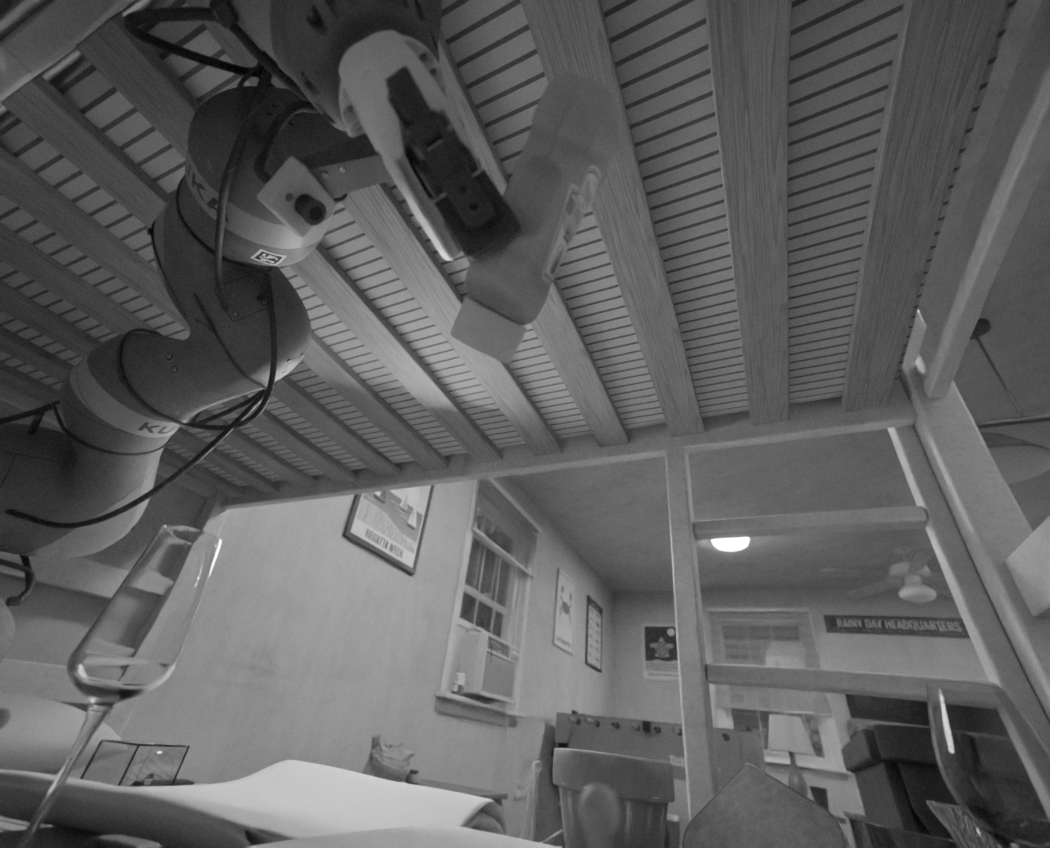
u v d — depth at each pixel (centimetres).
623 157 58.8
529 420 107.2
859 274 69.7
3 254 84.4
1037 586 64.2
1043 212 179.4
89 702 129.4
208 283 59.4
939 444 82.0
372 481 139.6
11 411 128.3
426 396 104.0
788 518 90.2
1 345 106.4
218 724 161.7
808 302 75.4
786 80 51.0
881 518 83.9
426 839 40.9
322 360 97.8
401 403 110.4
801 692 478.9
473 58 53.8
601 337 86.5
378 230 71.2
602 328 84.7
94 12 51.2
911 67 49.4
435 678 266.9
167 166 68.9
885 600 494.4
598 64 51.4
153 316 95.4
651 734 350.6
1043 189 173.2
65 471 68.8
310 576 202.5
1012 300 209.2
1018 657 69.0
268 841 39.2
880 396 88.4
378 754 191.2
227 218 47.9
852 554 441.0
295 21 31.1
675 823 452.7
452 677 290.3
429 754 253.4
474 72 54.9
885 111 53.4
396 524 254.7
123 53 56.5
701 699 78.4
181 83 59.6
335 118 34.6
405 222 69.7
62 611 131.2
